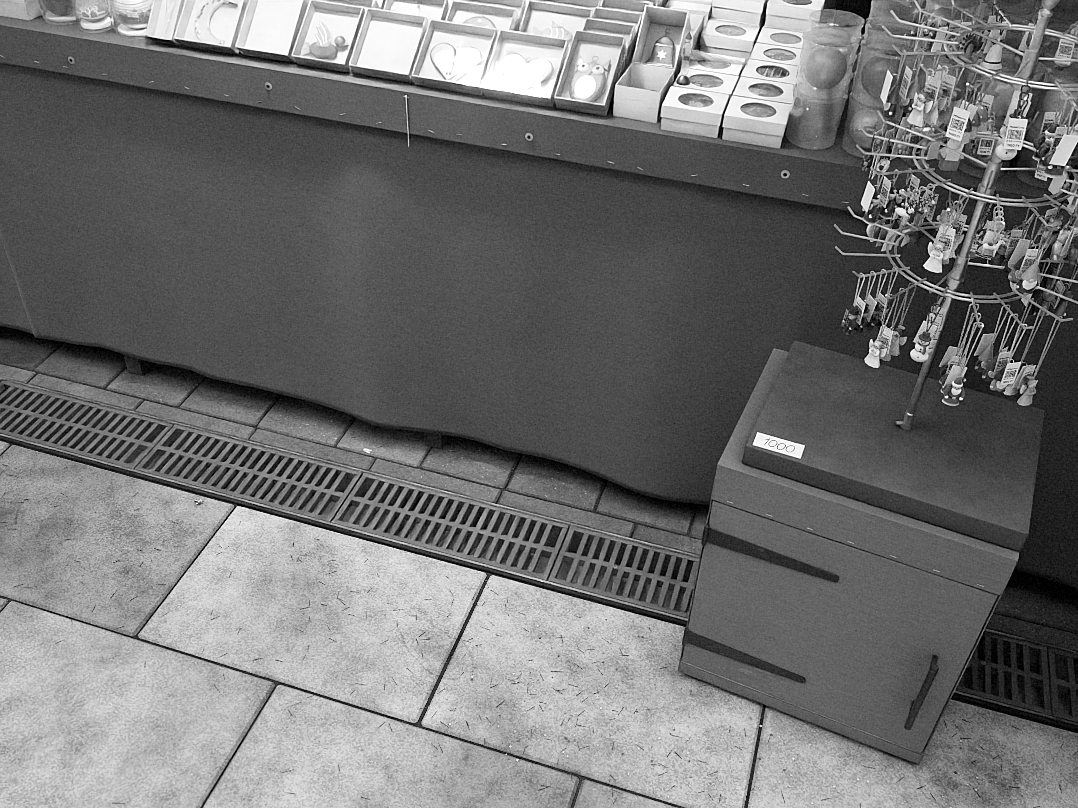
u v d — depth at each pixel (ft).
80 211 7.632
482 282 6.888
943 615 5.305
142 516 7.462
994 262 5.064
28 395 8.478
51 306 8.387
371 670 6.509
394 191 6.643
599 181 6.149
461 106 6.079
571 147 6.020
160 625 6.726
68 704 6.255
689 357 6.707
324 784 5.906
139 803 5.785
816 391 5.645
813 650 5.867
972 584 5.109
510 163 6.265
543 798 5.882
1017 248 4.246
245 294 7.631
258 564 7.148
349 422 8.321
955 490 5.080
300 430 8.225
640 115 5.904
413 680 6.462
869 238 4.884
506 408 7.520
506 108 5.997
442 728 6.210
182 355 8.251
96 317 8.316
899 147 4.735
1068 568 6.774
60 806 5.756
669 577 7.171
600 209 6.263
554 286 6.735
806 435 5.362
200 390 8.567
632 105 5.884
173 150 7.008
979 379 6.163
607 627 6.822
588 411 7.297
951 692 5.639
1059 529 6.633
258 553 7.224
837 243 5.916
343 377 7.819
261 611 6.838
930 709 5.740
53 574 7.026
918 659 5.559
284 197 6.965
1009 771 6.099
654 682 6.504
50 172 7.485
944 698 5.645
